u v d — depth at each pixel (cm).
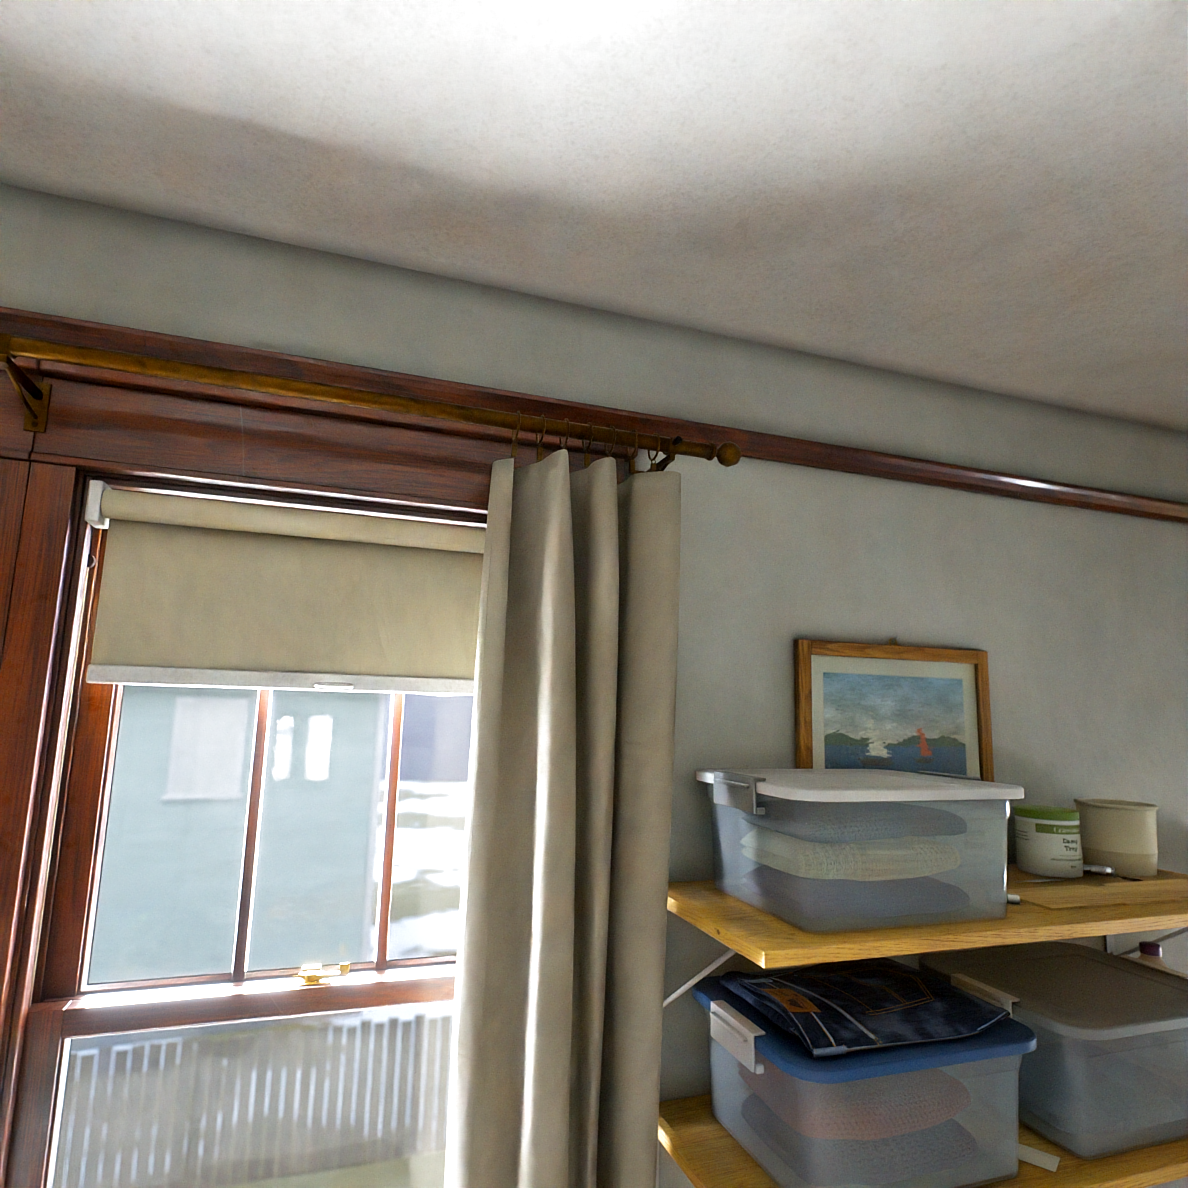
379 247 120.7
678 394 140.5
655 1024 102.7
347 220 114.2
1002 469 165.3
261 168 103.5
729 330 143.9
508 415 112.6
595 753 104.8
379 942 118.1
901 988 111.7
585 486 116.8
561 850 99.6
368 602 117.9
